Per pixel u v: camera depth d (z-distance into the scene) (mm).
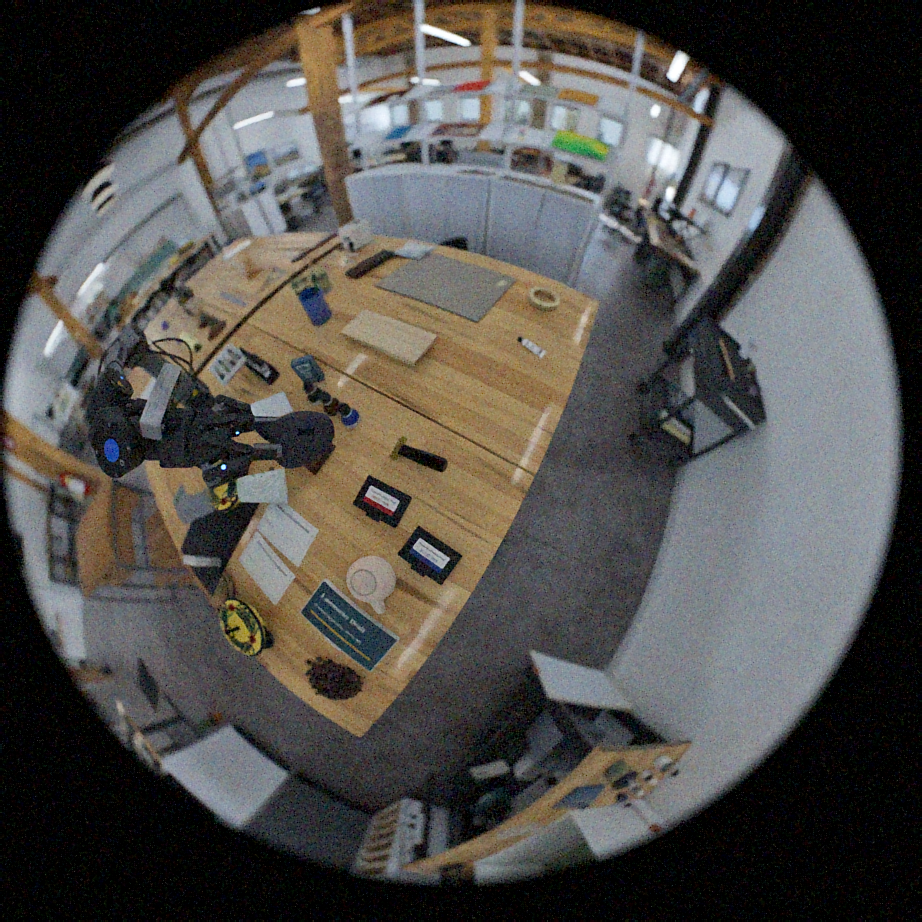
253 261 1044
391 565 453
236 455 242
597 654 1032
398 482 520
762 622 276
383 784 553
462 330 690
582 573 1262
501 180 1249
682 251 1815
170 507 465
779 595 264
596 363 1873
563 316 728
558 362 647
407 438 559
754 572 464
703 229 1396
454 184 1440
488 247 1884
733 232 891
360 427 570
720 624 491
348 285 806
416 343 626
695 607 707
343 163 1665
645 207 2947
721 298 1179
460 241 1818
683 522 1174
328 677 324
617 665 915
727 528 771
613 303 2251
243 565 429
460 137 1062
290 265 936
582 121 2852
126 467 107
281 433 269
